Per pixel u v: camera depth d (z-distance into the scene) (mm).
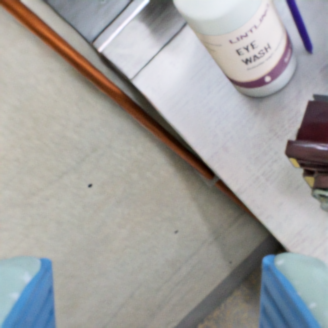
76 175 741
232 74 533
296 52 571
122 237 920
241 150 563
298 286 112
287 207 525
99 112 686
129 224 906
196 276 1222
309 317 103
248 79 535
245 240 1254
